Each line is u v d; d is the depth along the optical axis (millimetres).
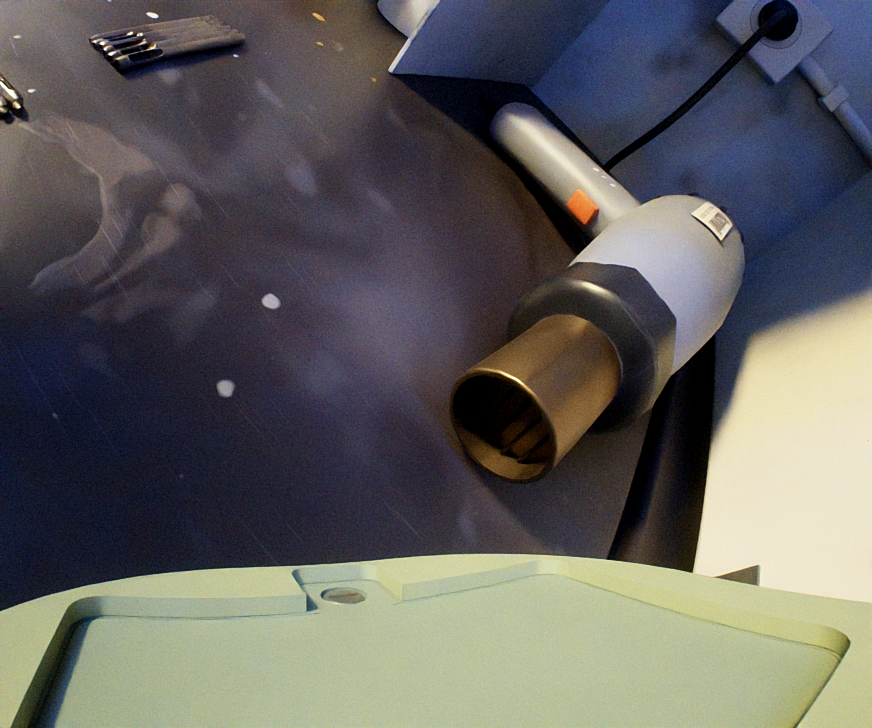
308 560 99
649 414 222
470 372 123
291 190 165
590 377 124
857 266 210
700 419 258
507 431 134
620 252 164
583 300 139
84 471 83
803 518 125
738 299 335
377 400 136
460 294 186
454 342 168
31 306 93
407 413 139
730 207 413
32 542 69
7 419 78
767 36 296
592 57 434
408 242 186
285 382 123
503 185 270
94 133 129
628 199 234
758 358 241
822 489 127
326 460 117
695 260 167
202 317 119
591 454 177
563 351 125
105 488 83
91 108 133
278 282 140
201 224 135
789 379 198
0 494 70
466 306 184
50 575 68
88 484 82
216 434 104
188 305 118
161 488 90
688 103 293
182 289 120
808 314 226
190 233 131
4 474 72
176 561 84
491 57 348
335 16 291
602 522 159
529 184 295
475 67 346
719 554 148
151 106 149
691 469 219
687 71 384
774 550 126
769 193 382
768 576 119
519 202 269
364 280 161
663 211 196
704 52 366
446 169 240
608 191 235
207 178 146
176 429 99
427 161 234
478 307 188
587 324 138
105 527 79
